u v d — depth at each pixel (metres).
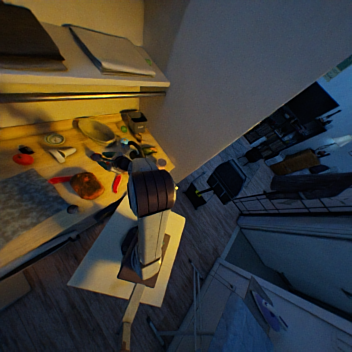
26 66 0.276
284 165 3.385
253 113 0.377
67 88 0.549
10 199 0.487
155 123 0.853
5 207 0.472
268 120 3.385
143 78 0.482
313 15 0.227
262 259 2.007
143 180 0.124
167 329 1.163
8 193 0.491
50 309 0.917
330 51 0.231
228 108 0.426
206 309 1.206
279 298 0.940
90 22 0.428
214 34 0.353
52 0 0.351
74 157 0.658
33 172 0.552
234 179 1.538
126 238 0.559
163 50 0.509
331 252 1.187
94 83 0.377
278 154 3.552
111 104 0.754
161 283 0.582
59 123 0.645
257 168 3.381
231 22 0.314
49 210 0.523
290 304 0.875
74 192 0.593
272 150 3.488
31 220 0.488
